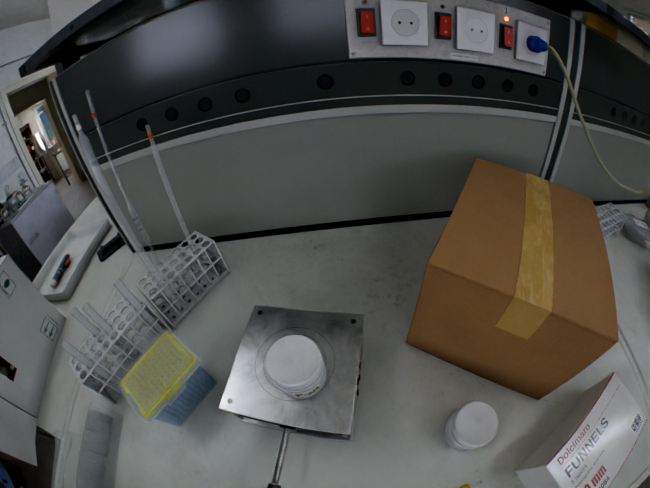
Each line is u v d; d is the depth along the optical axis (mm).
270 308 405
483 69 400
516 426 286
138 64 355
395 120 486
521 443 264
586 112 425
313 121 483
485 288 258
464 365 365
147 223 616
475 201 361
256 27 350
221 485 273
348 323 373
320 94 444
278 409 291
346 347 347
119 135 445
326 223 659
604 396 207
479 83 420
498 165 439
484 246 295
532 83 404
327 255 595
